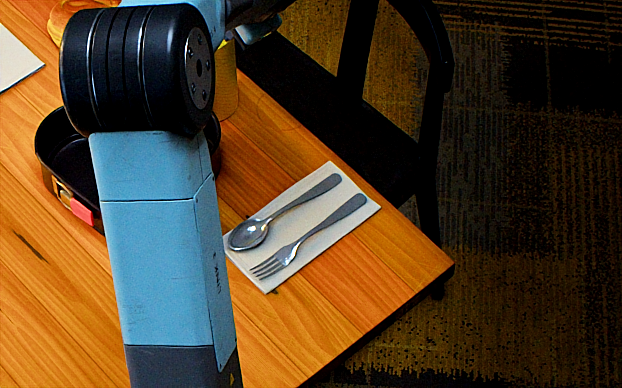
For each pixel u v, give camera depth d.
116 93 1.277
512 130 2.971
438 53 2.164
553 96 3.002
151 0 1.354
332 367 1.948
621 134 2.934
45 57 2.243
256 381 1.930
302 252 2.013
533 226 2.853
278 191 2.071
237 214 2.060
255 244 2.016
